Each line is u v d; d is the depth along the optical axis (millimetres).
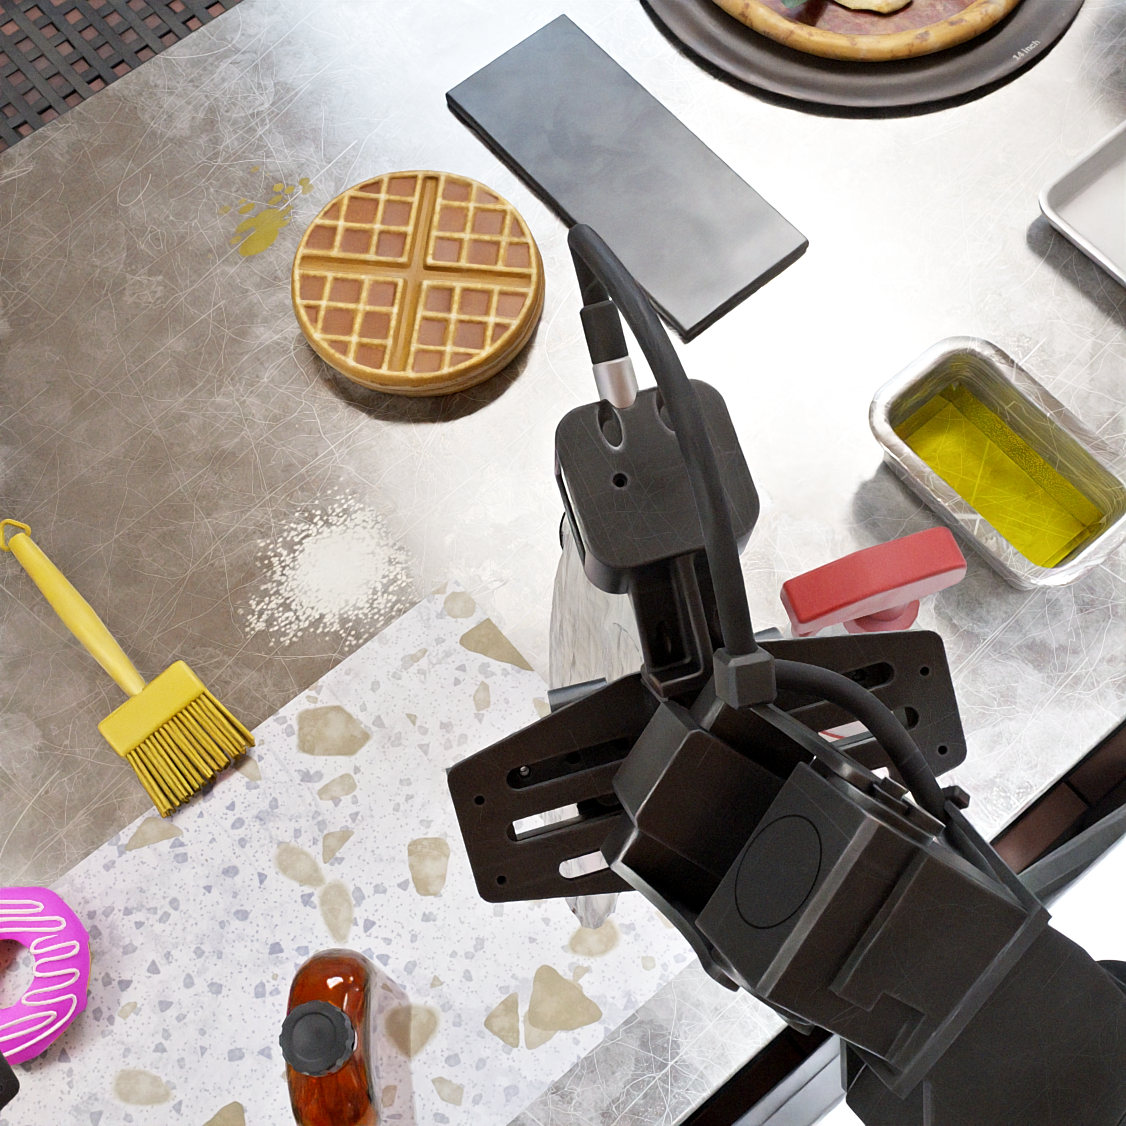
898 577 688
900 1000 308
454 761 916
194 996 867
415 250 1022
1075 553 926
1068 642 935
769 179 1077
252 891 889
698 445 333
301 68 1130
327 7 1152
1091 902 887
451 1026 856
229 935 880
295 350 1035
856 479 983
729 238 1047
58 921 856
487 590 961
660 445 379
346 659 944
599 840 418
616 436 382
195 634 955
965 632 939
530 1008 858
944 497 907
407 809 905
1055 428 929
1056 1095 331
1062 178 1039
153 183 1093
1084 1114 335
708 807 349
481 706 929
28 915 854
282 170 1094
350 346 989
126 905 889
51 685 945
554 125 1090
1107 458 913
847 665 421
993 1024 319
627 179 1069
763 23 1109
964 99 1099
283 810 908
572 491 375
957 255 1047
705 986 861
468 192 1037
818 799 314
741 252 1042
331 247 1022
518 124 1091
